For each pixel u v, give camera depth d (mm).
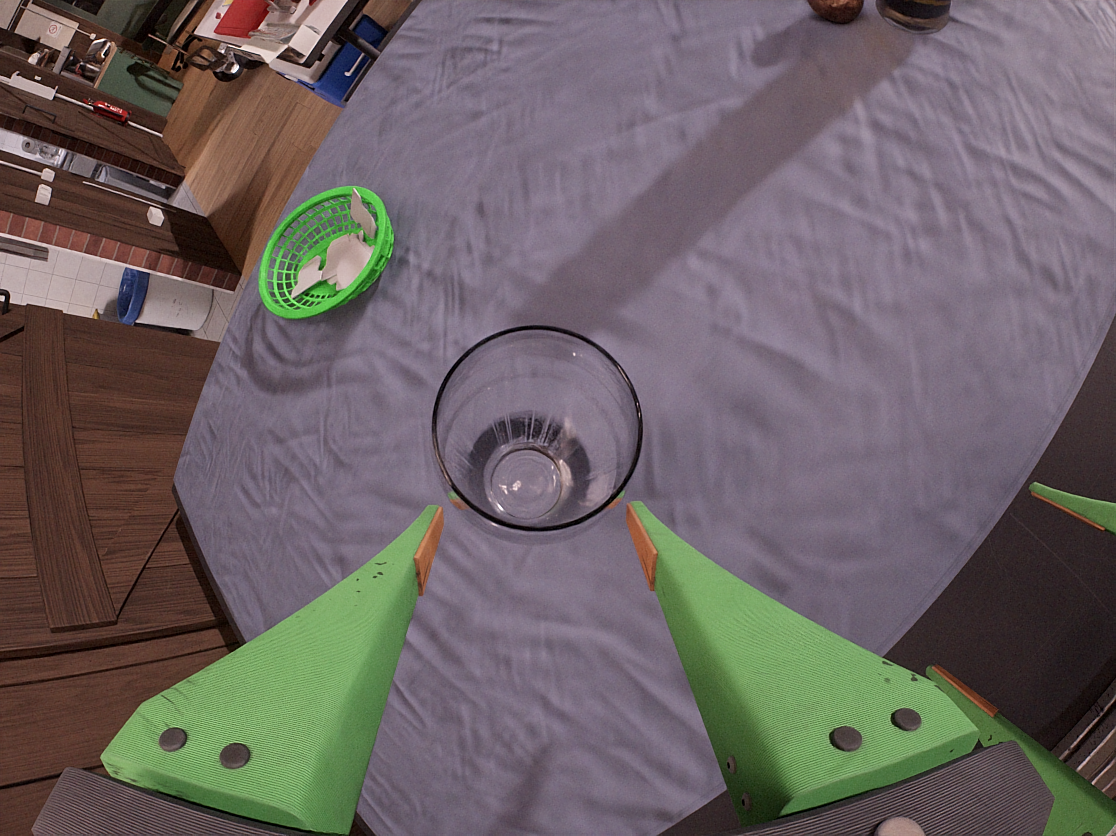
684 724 324
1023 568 231
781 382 320
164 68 4422
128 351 1119
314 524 523
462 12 504
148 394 1058
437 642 431
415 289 478
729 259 343
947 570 257
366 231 505
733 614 86
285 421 564
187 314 2286
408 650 447
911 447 277
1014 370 246
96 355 1004
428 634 437
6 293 787
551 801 364
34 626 446
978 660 237
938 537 262
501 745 391
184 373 1238
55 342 887
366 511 484
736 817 295
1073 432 222
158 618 638
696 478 342
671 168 368
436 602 435
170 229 2096
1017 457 241
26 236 1267
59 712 407
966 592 249
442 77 501
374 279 480
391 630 90
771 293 328
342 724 60
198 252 2108
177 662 633
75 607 516
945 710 52
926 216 278
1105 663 186
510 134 445
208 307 2381
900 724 51
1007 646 228
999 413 250
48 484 628
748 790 55
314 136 2090
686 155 363
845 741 50
